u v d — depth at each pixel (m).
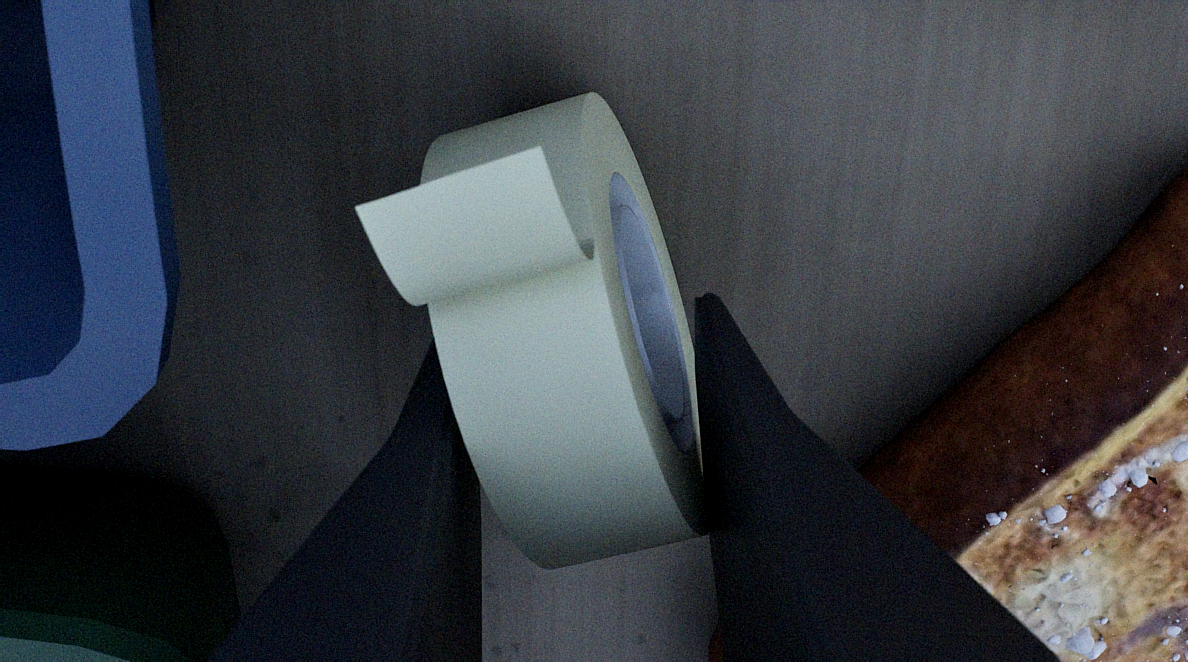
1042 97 0.187
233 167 0.199
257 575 0.239
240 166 0.198
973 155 0.192
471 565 0.166
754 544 0.146
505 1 0.184
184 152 0.198
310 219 0.202
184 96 0.193
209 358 0.216
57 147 0.179
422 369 0.166
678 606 0.238
